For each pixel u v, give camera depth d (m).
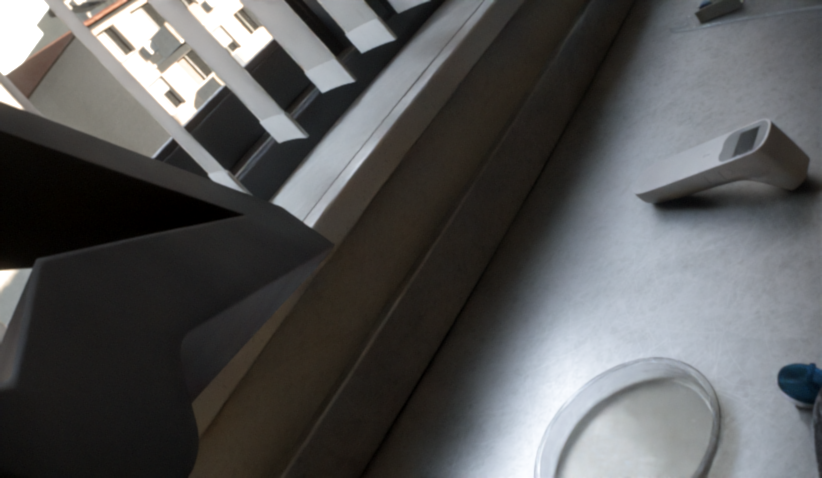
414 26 0.833
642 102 0.640
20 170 0.053
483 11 0.680
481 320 0.558
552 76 0.708
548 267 0.548
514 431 0.435
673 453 0.336
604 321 0.455
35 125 0.057
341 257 0.570
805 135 0.438
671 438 0.344
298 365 0.533
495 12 0.685
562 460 0.387
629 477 0.344
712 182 0.440
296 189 0.638
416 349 0.552
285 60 0.773
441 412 0.502
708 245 0.435
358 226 0.585
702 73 0.601
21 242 0.057
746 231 0.418
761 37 0.571
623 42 0.777
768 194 0.426
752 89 0.525
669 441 0.344
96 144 0.065
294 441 0.522
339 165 0.597
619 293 0.465
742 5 0.627
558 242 0.565
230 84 0.635
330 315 0.557
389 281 0.599
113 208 0.064
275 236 0.078
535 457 0.405
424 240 0.629
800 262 0.365
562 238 0.565
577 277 0.512
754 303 0.371
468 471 0.435
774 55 0.536
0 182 0.052
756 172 0.407
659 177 0.487
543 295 0.525
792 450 0.285
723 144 0.437
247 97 0.635
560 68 0.719
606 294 0.474
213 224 0.066
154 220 0.068
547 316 0.503
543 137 0.684
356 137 0.631
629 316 0.441
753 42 0.575
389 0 0.781
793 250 0.376
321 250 0.086
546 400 0.437
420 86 0.615
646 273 0.460
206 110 0.709
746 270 0.394
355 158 0.579
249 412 0.501
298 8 0.797
